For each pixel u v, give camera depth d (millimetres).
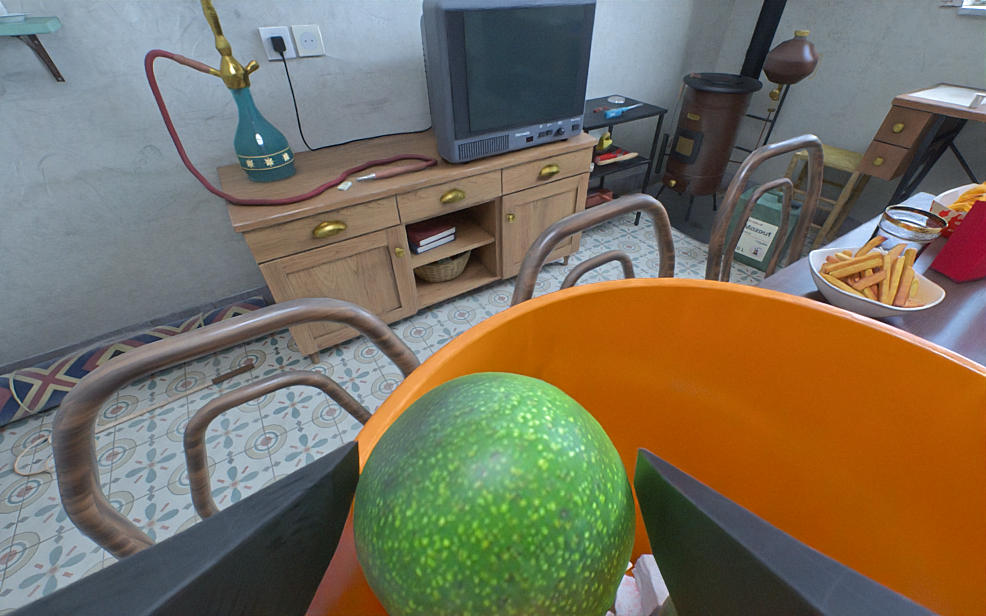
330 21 1340
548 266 2024
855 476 195
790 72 1778
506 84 1286
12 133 1100
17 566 1017
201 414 426
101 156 1220
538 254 552
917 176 1761
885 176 1652
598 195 2353
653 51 2149
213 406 429
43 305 1339
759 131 2403
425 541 67
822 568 55
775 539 62
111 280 1403
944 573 171
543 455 73
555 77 1369
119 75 1149
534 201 1635
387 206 1292
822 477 208
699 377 219
